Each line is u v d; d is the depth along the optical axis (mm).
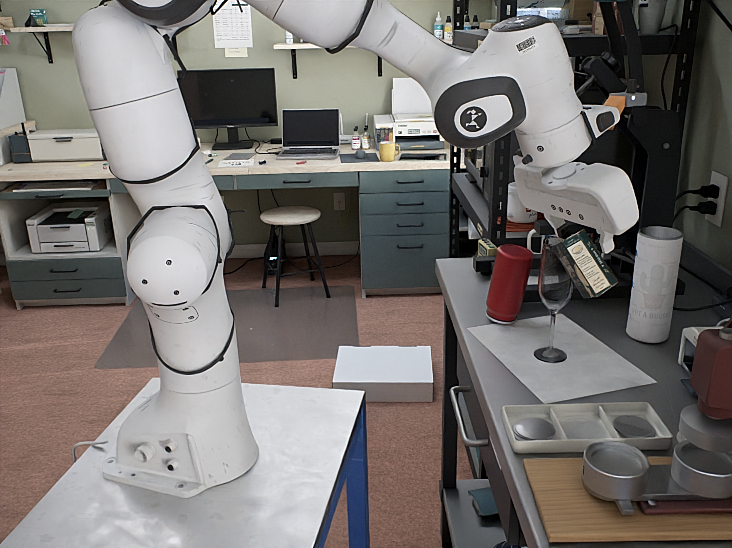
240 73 3907
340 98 4149
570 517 833
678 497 841
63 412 2769
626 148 2096
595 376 1177
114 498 956
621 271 1528
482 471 2015
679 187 1764
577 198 908
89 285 3700
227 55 4039
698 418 833
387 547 2035
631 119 1402
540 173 947
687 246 1656
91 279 3688
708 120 1611
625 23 1327
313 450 1050
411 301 3743
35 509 938
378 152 3803
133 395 2881
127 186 892
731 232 1528
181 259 803
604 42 1607
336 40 834
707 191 1560
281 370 3054
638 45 1343
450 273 1652
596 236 1618
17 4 3911
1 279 4196
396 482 2314
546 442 971
